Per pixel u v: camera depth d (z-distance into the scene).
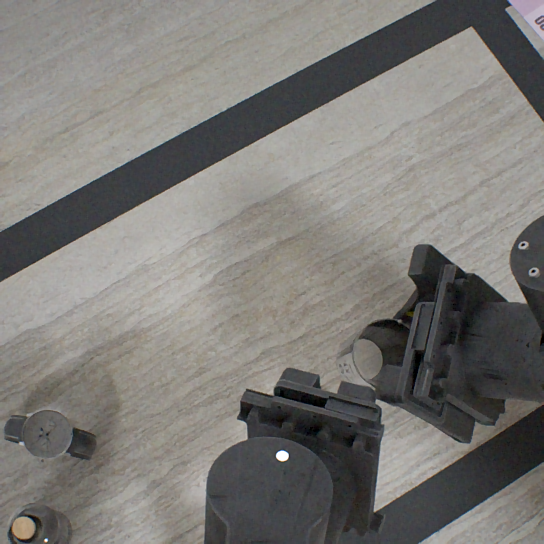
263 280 0.825
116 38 0.885
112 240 0.829
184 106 0.868
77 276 0.818
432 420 0.585
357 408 0.536
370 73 0.886
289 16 0.900
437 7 0.910
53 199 0.837
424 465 0.786
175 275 0.822
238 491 0.439
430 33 0.901
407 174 0.859
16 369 0.793
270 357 0.806
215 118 0.866
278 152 0.859
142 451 0.779
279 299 0.821
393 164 0.861
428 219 0.848
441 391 0.560
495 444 0.793
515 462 0.790
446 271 0.580
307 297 0.822
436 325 0.561
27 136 0.853
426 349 0.559
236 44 0.888
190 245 0.831
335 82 0.882
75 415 0.784
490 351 0.561
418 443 0.791
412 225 0.845
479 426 0.797
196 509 0.767
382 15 0.905
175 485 0.772
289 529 0.426
